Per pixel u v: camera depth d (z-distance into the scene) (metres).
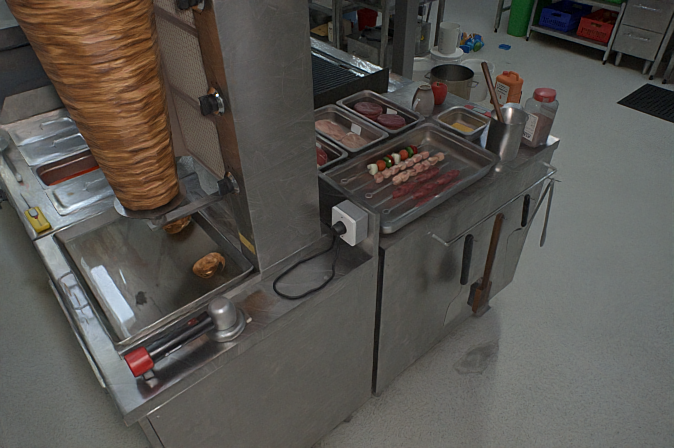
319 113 1.833
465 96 3.641
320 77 2.197
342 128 1.833
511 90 3.680
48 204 1.511
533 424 1.865
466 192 1.520
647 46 4.079
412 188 1.516
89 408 1.948
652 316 2.248
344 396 1.635
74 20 0.818
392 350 1.709
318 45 2.554
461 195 1.509
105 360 1.073
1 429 1.888
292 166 1.117
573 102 3.887
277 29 0.912
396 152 1.674
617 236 2.670
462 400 1.946
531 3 4.779
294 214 1.205
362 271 1.303
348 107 1.910
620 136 3.475
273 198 1.129
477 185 1.547
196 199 1.468
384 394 1.972
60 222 1.443
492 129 1.602
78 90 0.916
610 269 2.481
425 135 1.734
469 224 1.605
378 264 1.387
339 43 4.253
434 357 2.101
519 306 2.307
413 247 1.426
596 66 4.415
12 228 2.814
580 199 2.927
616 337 2.163
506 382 2.003
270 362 1.229
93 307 1.139
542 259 2.544
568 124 3.619
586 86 4.104
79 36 0.838
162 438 1.092
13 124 1.911
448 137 1.682
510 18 4.972
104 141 1.002
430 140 1.740
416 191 1.489
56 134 1.832
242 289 1.218
